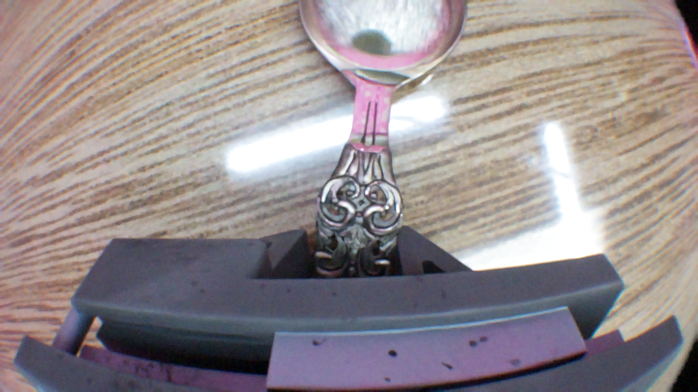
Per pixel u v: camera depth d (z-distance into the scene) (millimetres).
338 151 108
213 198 110
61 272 115
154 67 112
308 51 108
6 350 122
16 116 117
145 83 112
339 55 104
